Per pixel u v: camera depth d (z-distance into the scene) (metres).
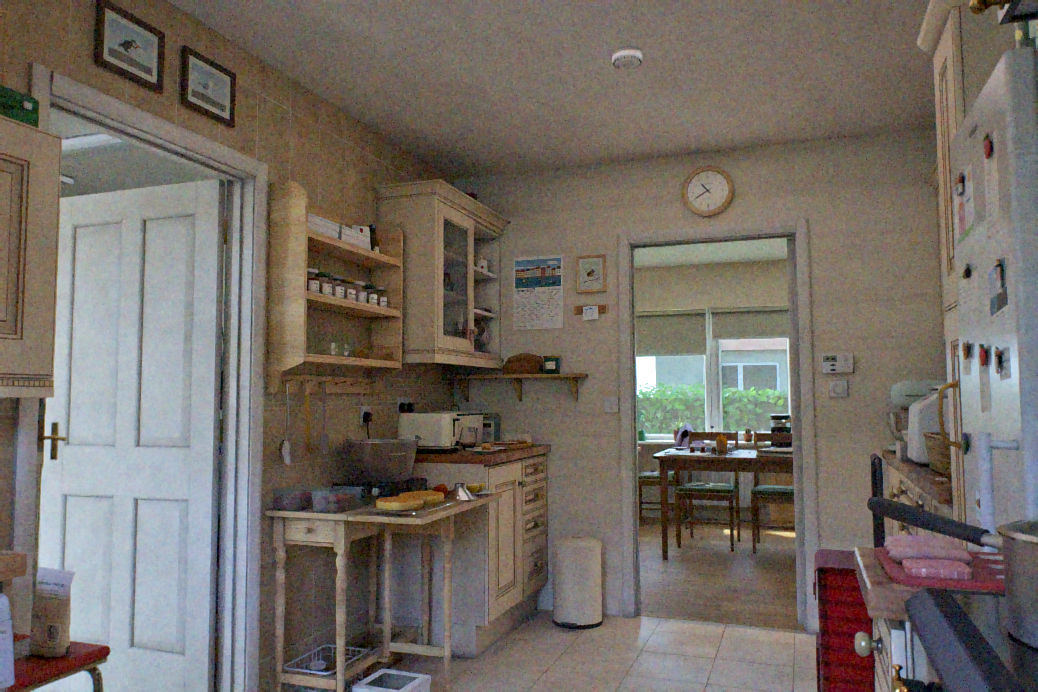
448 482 3.619
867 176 3.925
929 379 3.771
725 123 3.765
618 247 4.320
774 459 5.403
